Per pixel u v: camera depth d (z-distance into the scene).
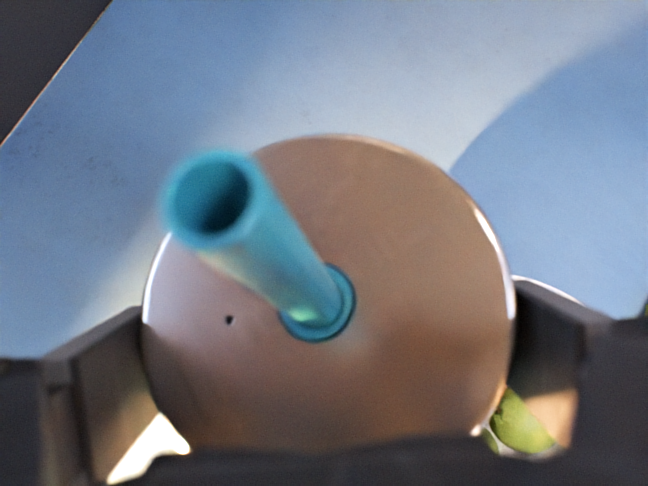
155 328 0.091
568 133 0.602
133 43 0.727
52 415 0.066
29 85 0.689
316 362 0.084
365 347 0.083
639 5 0.659
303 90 0.666
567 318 0.071
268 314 0.088
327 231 0.091
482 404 0.077
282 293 0.057
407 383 0.080
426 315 0.083
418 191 0.090
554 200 0.573
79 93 0.704
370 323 0.084
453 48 0.665
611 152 0.588
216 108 0.670
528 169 0.591
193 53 0.709
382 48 0.677
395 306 0.084
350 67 0.671
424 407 0.079
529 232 0.563
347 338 0.084
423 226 0.088
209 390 0.085
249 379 0.085
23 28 0.649
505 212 0.574
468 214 0.087
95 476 0.073
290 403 0.082
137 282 0.590
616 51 0.637
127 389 0.085
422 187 0.090
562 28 0.659
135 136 0.667
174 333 0.090
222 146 0.647
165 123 0.669
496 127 0.615
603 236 0.552
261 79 0.679
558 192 0.576
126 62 0.715
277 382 0.084
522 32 0.663
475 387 0.078
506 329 0.080
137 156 0.655
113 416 0.079
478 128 0.618
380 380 0.081
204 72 0.694
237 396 0.084
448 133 0.619
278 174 0.096
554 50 0.648
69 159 0.664
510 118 0.618
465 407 0.078
